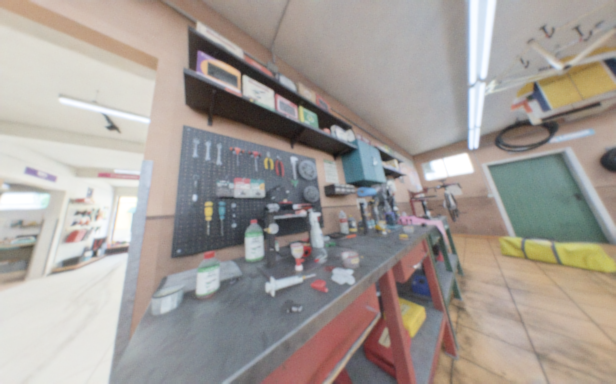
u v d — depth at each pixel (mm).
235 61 799
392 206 2025
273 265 566
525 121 3005
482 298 1367
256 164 949
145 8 764
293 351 253
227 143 858
